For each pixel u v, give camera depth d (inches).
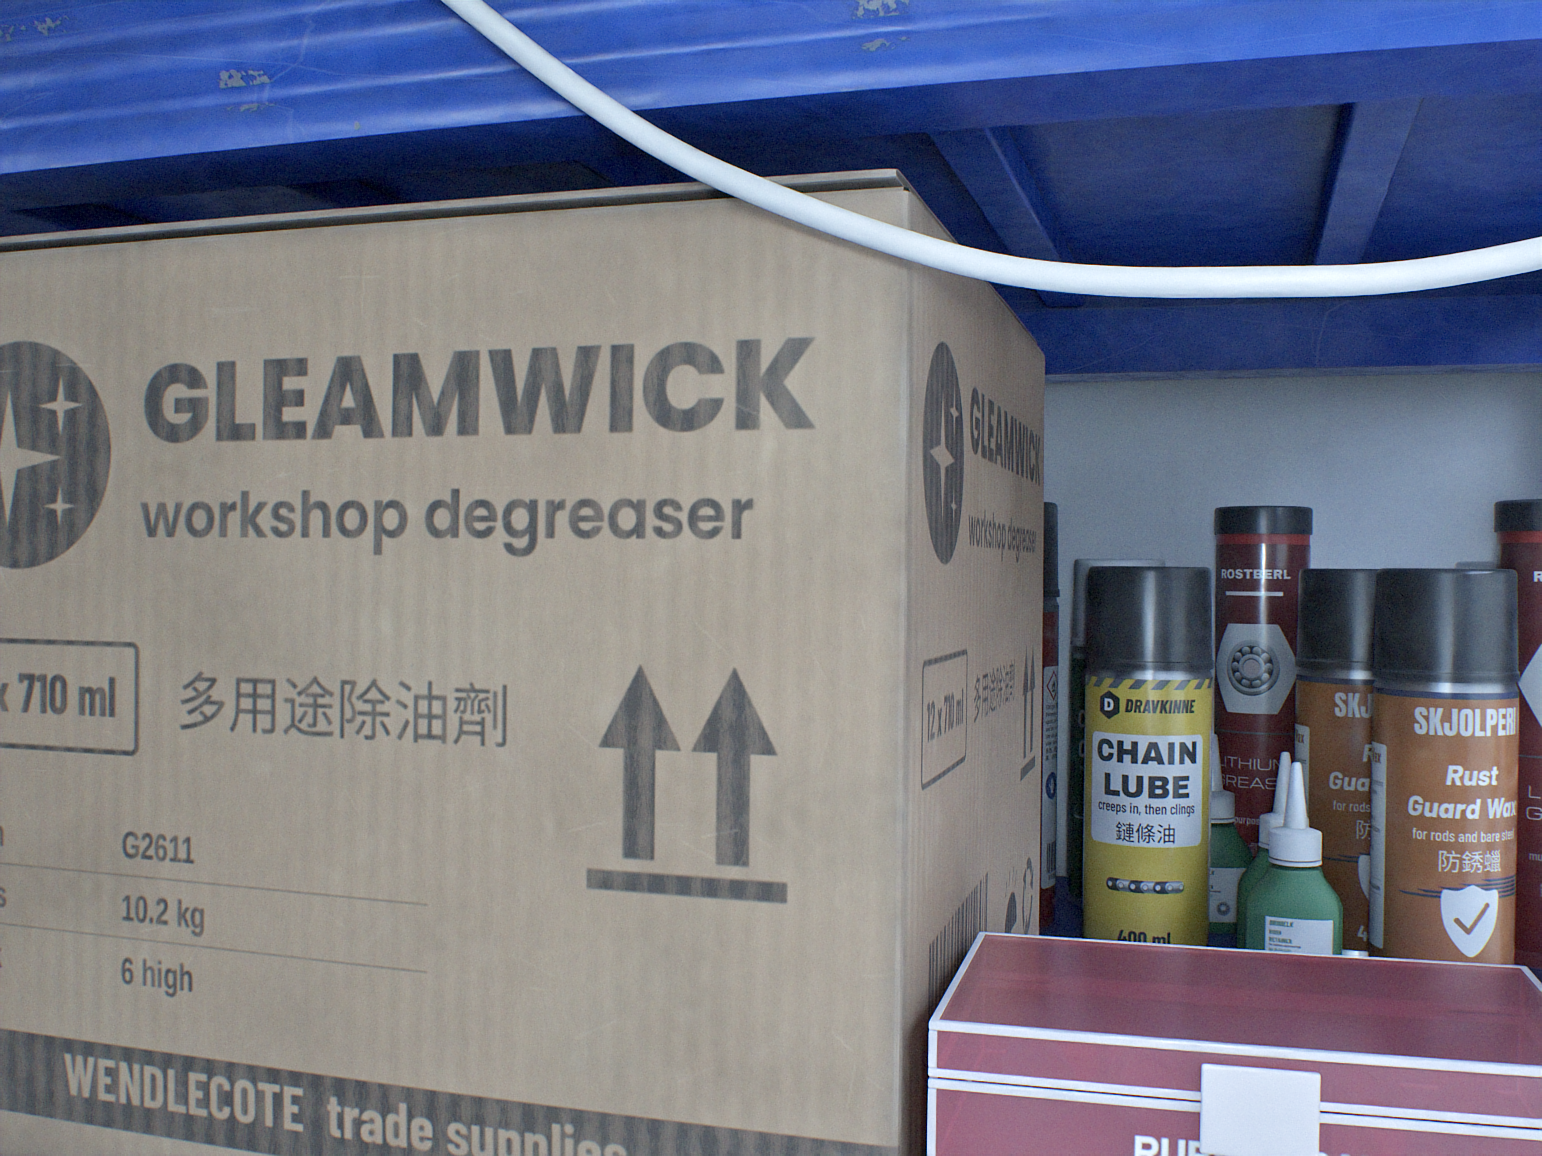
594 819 15.95
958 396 17.72
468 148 17.09
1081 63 14.25
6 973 18.28
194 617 17.51
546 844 16.11
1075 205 28.72
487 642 16.34
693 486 15.67
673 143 14.87
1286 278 12.86
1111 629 29.26
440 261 16.57
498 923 16.26
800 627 15.32
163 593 17.64
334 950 16.88
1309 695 30.16
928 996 16.32
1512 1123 13.51
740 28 15.39
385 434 16.77
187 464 17.57
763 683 15.43
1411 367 33.99
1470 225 29.70
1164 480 37.67
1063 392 38.43
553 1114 16.07
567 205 16.36
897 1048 15.03
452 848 16.44
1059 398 38.46
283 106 16.96
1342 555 36.39
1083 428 38.27
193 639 17.51
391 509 16.73
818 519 15.28
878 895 15.08
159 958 17.61
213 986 17.37
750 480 15.49
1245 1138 13.97
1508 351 33.15
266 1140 17.15
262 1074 17.17
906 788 15.14
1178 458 37.57
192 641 17.52
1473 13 13.21
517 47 15.23
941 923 17.02
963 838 18.43
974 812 19.23
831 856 15.21
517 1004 16.19
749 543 15.49
